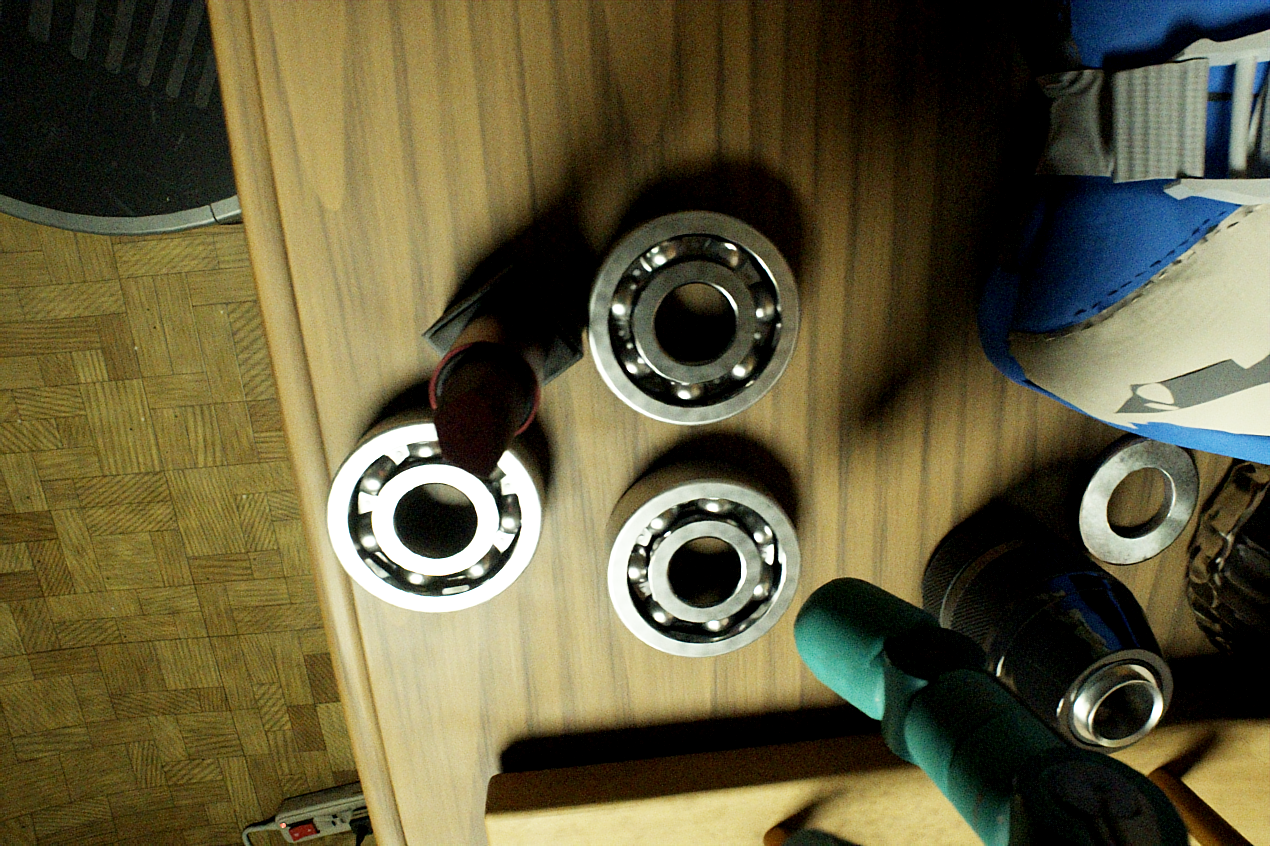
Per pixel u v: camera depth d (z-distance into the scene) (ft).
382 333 0.536
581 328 0.549
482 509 0.532
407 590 0.546
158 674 3.026
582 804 0.595
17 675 2.962
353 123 0.496
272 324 0.529
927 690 0.376
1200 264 0.426
